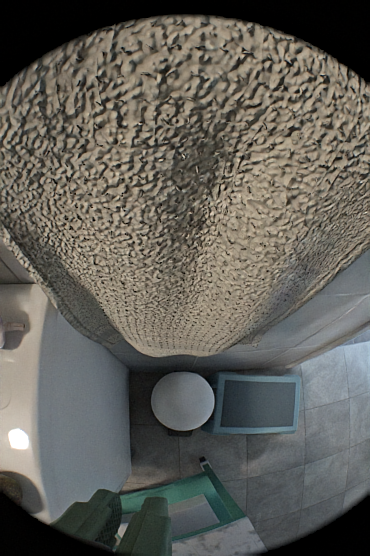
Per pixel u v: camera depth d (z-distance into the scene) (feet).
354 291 1.219
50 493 0.629
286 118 0.174
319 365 3.658
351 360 3.695
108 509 0.231
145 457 2.941
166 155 0.221
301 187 0.237
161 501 0.279
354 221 0.297
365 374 3.567
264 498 2.632
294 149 0.202
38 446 0.698
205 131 0.201
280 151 0.211
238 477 2.834
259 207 0.281
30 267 0.358
